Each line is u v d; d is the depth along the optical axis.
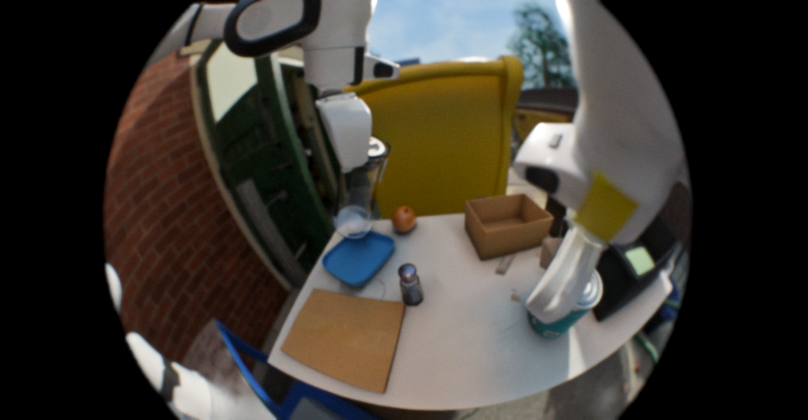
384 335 0.274
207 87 0.411
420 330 0.284
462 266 0.388
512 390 0.148
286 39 0.090
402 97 0.695
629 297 0.103
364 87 0.603
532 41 3.573
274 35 0.075
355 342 0.268
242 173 0.731
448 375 0.204
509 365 0.185
